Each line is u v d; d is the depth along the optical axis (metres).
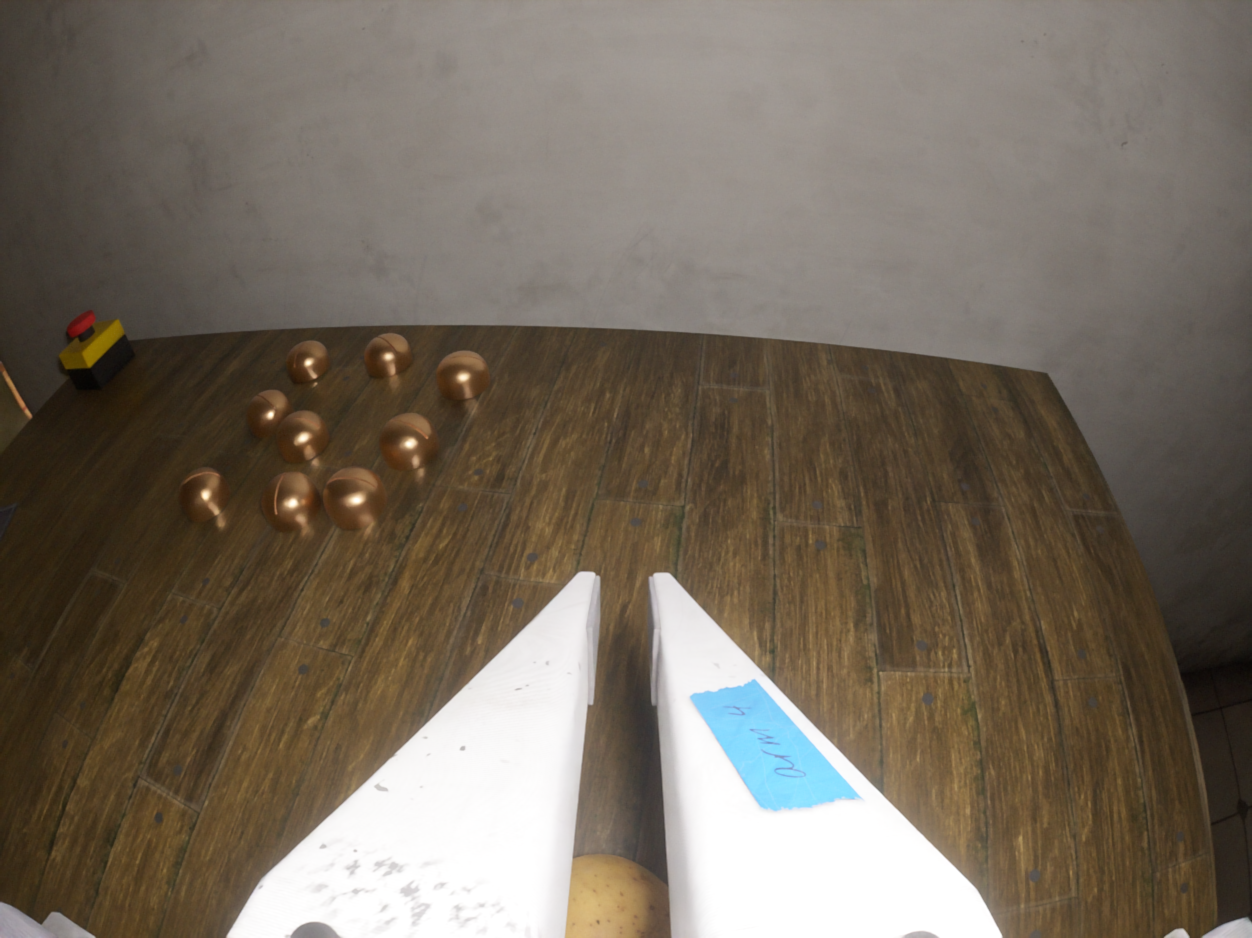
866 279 0.508
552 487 0.355
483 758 0.063
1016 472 0.342
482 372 0.422
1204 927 0.109
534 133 0.460
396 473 0.371
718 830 0.051
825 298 0.530
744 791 0.057
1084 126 0.347
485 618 0.291
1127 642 0.241
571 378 0.434
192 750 0.229
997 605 0.273
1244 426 0.489
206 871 0.184
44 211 0.527
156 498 0.365
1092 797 0.186
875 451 0.364
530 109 0.444
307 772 0.228
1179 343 0.454
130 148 0.471
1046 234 0.429
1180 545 0.660
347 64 0.419
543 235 0.529
